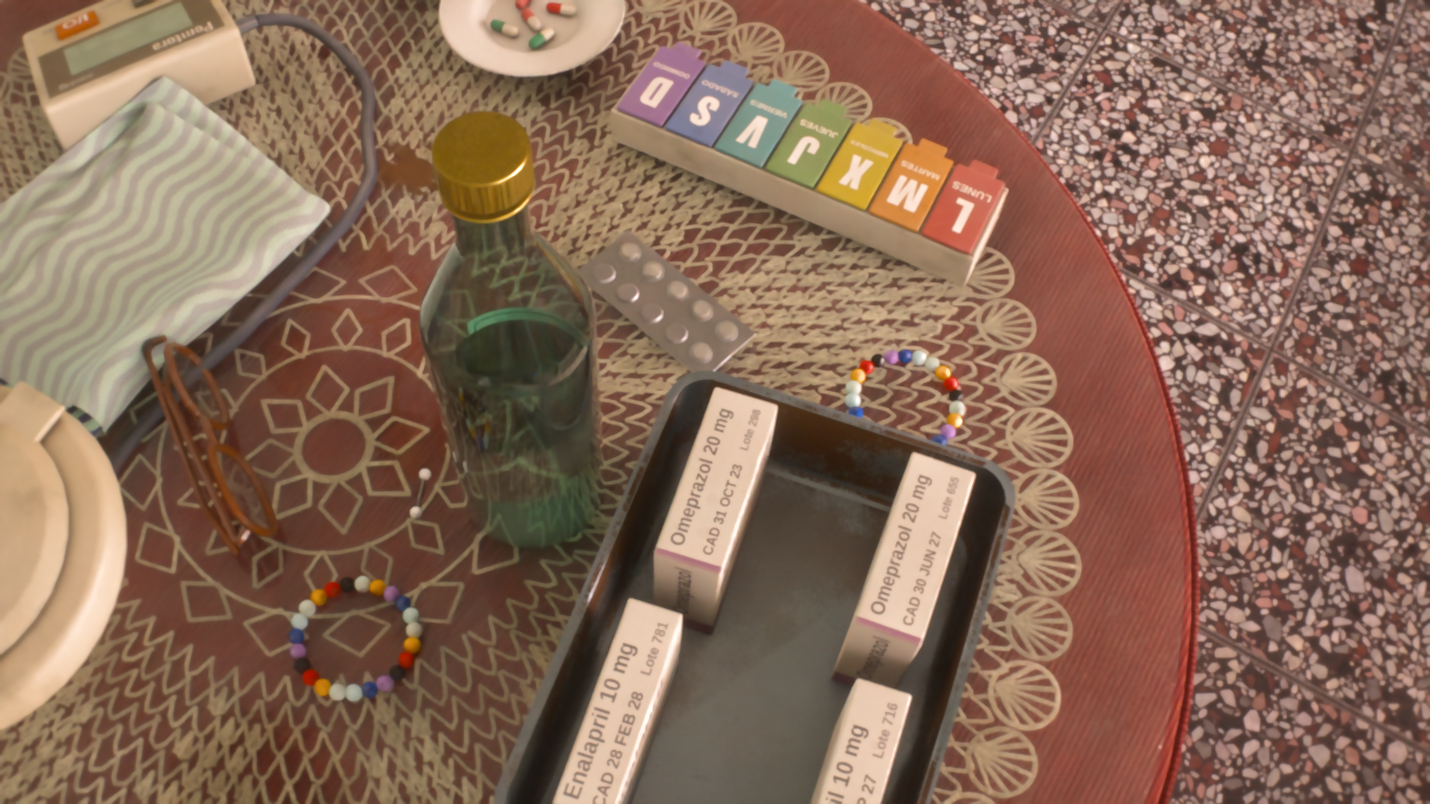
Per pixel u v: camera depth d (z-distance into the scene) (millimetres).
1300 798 1356
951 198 749
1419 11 1983
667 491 681
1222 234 1731
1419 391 1621
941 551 584
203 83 782
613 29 827
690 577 588
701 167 780
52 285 724
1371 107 1866
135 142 766
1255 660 1435
